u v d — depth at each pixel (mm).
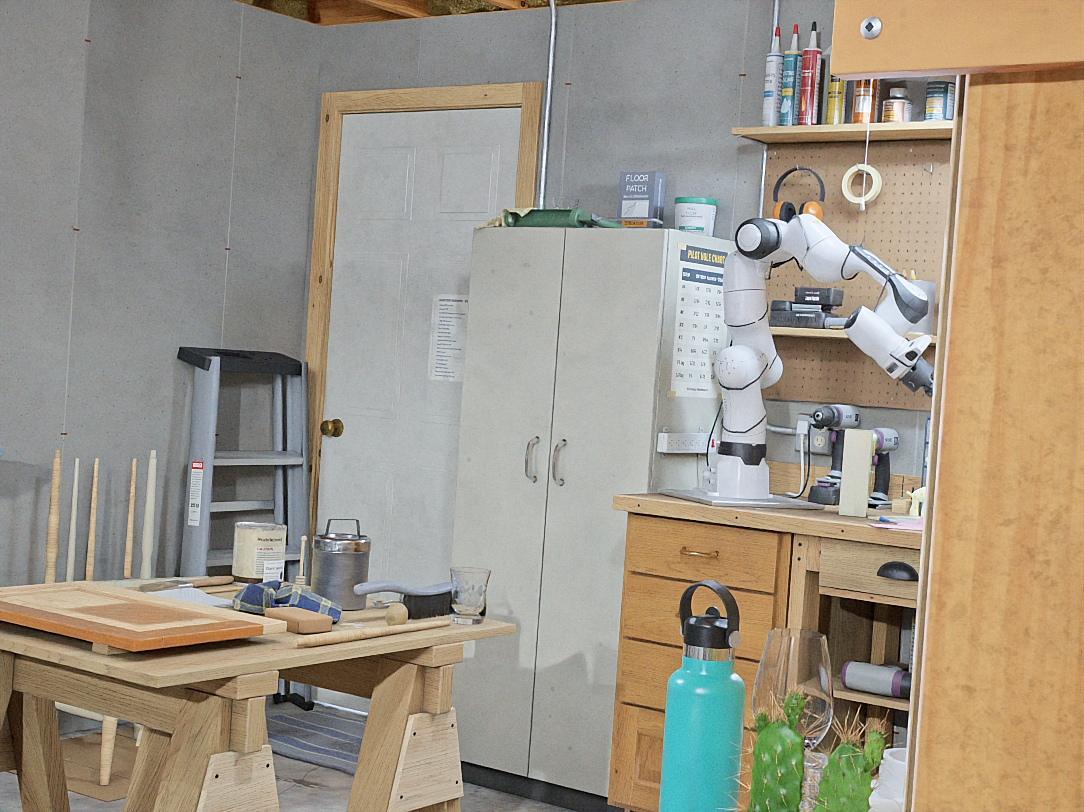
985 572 556
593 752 4561
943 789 563
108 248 5118
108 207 5108
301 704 5649
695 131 4905
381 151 5632
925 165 4457
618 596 4524
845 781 1342
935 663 565
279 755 5016
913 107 4508
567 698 4615
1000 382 554
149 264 5251
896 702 3870
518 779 4735
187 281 5381
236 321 5565
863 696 3918
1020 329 551
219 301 5498
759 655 4057
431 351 5483
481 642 4794
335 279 5746
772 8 4764
